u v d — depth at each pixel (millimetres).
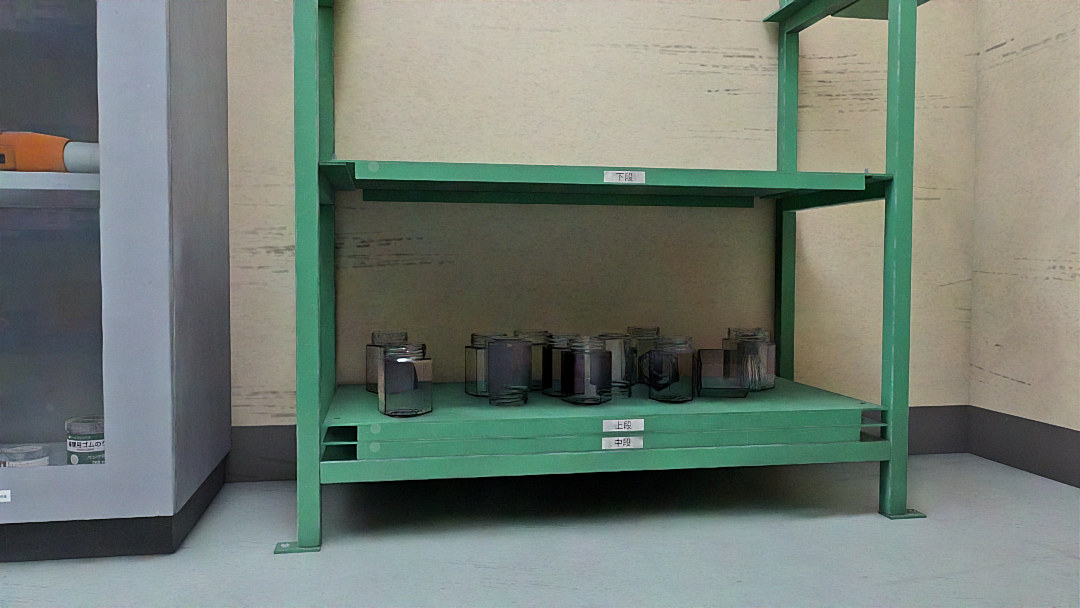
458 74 1544
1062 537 1208
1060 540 1195
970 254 1748
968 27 1726
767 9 1647
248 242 1490
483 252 1566
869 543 1179
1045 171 1554
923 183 1722
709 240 1644
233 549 1146
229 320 1482
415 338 1549
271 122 1489
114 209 1061
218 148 1390
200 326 1249
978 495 1431
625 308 1619
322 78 1475
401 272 1540
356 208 1521
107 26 1051
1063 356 1515
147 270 1071
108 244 1061
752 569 1076
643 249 1621
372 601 969
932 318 1738
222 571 1063
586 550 1146
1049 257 1546
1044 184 1557
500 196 1562
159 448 1082
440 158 1545
